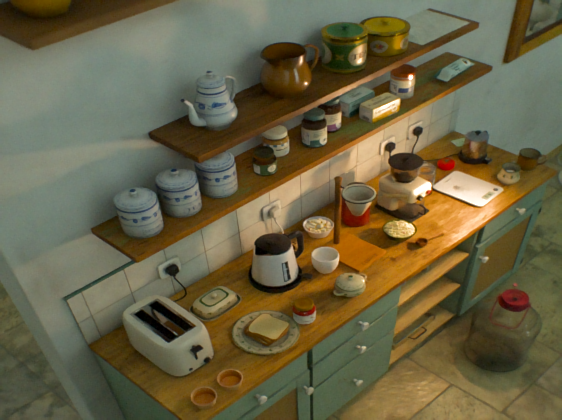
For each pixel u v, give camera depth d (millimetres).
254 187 2211
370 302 2507
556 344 3356
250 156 2341
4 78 1613
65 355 2359
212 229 2487
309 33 2238
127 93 1884
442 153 3188
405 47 2322
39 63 1652
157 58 1883
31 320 2237
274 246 2448
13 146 1738
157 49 1865
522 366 3263
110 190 2053
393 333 2902
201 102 1932
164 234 2053
